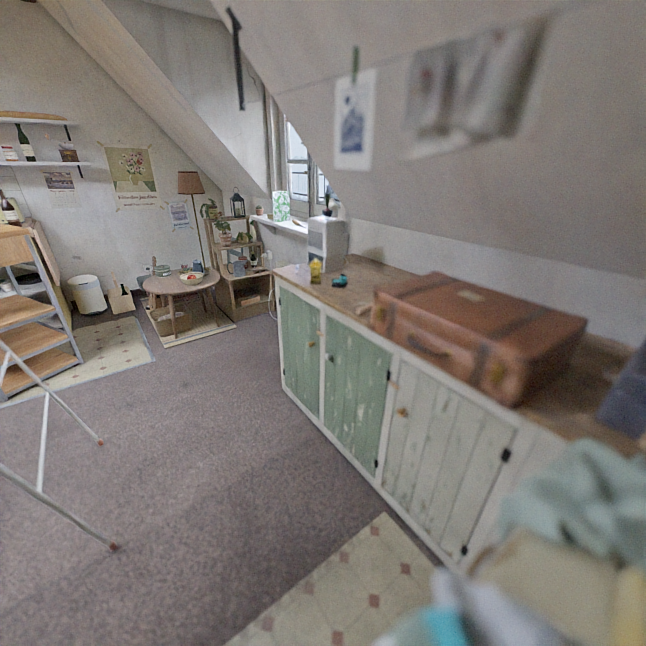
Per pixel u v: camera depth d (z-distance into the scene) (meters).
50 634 0.995
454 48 0.565
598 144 0.714
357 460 1.513
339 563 1.175
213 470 1.524
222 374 2.204
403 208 1.452
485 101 0.530
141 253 3.295
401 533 1.272
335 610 1.052
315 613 1.045
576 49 0.603
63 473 1.502
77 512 1.338
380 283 1.488
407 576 1.140
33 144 2.531
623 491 0.528
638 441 0.657
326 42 0.958
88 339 2.609
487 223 1.171
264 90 2.280
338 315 1.300
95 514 1.331
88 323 2.863
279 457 1.594
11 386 1.968
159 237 3.336
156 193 3.162
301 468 1.539
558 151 0.785
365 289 1.416
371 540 1.247
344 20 0.860
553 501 0.512
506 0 0.609
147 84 2.241
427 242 1.516
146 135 2.935
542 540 0.465
